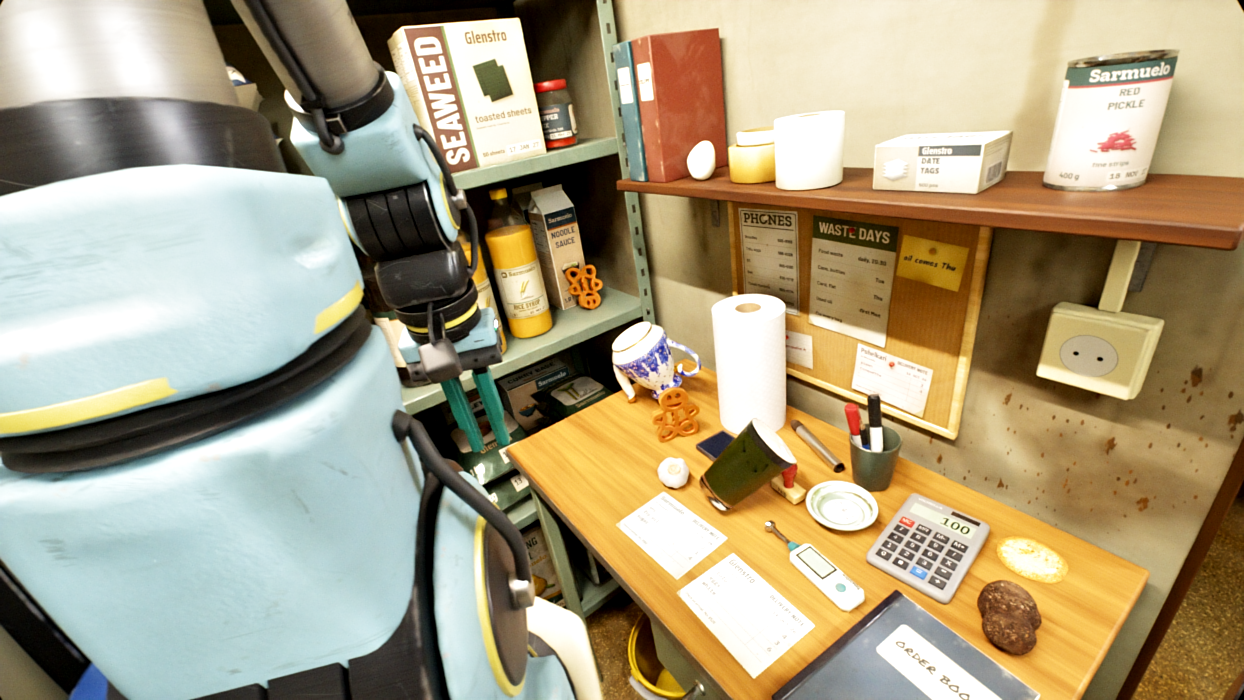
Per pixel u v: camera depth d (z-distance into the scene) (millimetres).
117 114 110
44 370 103
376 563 145
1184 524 580
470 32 869
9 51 102
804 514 762
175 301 110
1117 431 601
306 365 137
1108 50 491
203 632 138
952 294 685
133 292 109
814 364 932
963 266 659
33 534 119
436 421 1530
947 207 503
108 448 116
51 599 127
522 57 931
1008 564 636
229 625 139
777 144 655
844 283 814
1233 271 477
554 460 970
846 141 738
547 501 902
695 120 848
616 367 1037
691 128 848
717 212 997
